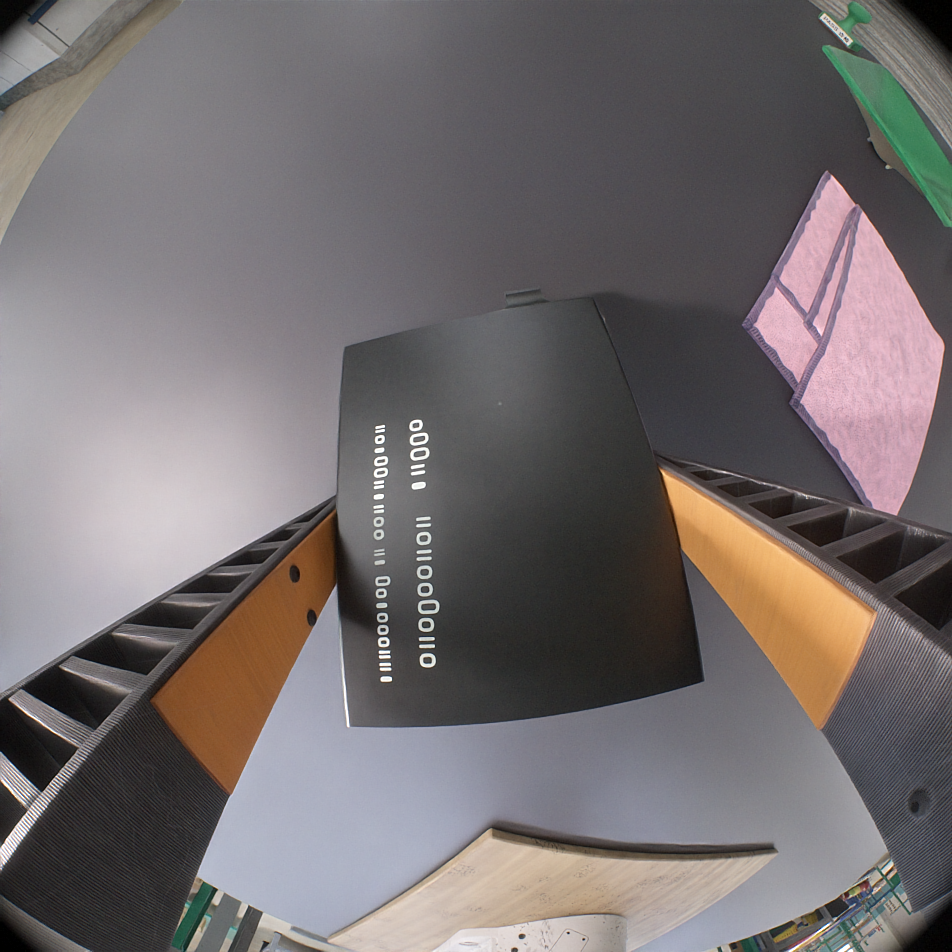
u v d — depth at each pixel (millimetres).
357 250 140
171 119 128
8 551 160
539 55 126
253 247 140
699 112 127
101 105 120
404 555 78
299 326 144
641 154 133
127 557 156
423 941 186
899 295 126
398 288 142
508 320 97
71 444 150
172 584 157
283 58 125
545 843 168
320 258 141
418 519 81
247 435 149
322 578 74
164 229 138
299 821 174
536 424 84
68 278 139
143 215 136
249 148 133
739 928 221
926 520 149
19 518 157
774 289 136
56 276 139
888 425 136
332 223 139
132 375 146
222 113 129
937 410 141
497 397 89
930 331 126
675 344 143
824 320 133
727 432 146
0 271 136
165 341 145
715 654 157
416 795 168
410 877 180
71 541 157
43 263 137
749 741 165
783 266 133
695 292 140
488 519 78
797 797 175
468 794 168
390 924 182
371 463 88
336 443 149
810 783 173
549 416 85
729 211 135
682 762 165
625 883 171
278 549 66
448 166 136
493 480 81
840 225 127
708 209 135
